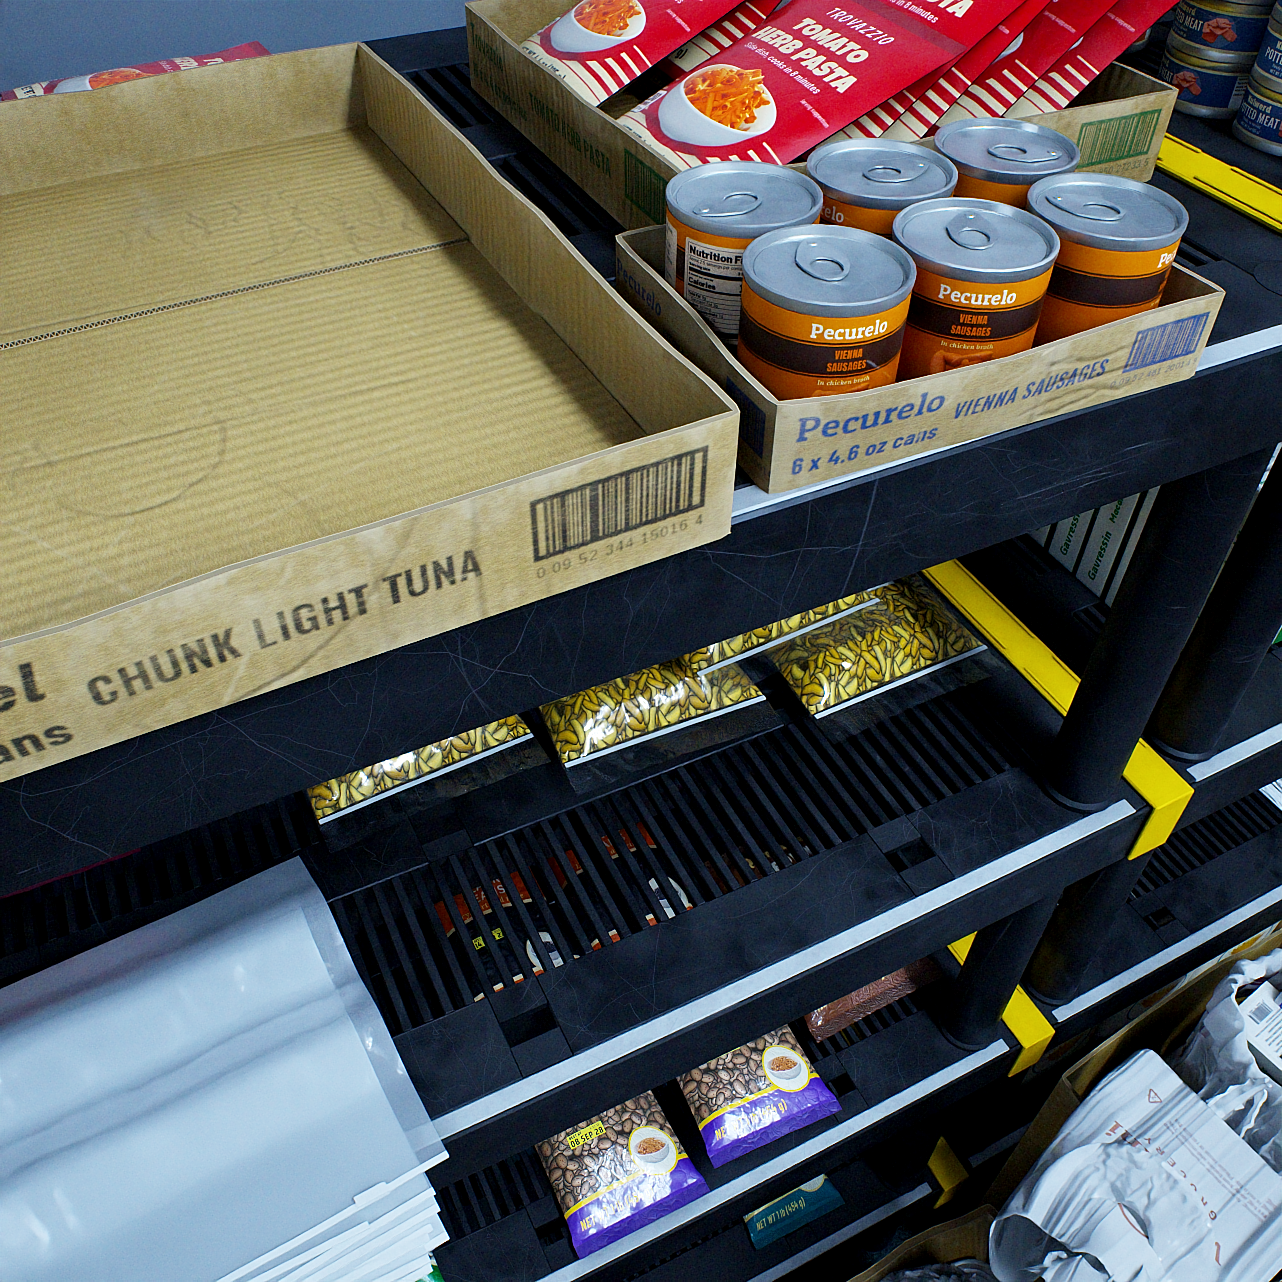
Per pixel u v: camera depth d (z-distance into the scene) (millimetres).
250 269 543
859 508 449
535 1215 979
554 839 802
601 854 794
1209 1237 818
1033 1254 922
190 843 797
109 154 617
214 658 337
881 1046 1090
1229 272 562
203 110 626
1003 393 440
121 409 464
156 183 613
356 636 360
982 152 504
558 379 475
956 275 421
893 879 779
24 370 485
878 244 436
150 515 411
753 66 583
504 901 1166
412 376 476
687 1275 1289
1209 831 1279
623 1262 965
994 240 440
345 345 499
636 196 565
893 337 419
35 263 548
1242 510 633
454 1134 655
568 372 479
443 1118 661
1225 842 1261
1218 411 522
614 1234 959
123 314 513
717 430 377
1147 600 686
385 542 342
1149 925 1207
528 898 1180
